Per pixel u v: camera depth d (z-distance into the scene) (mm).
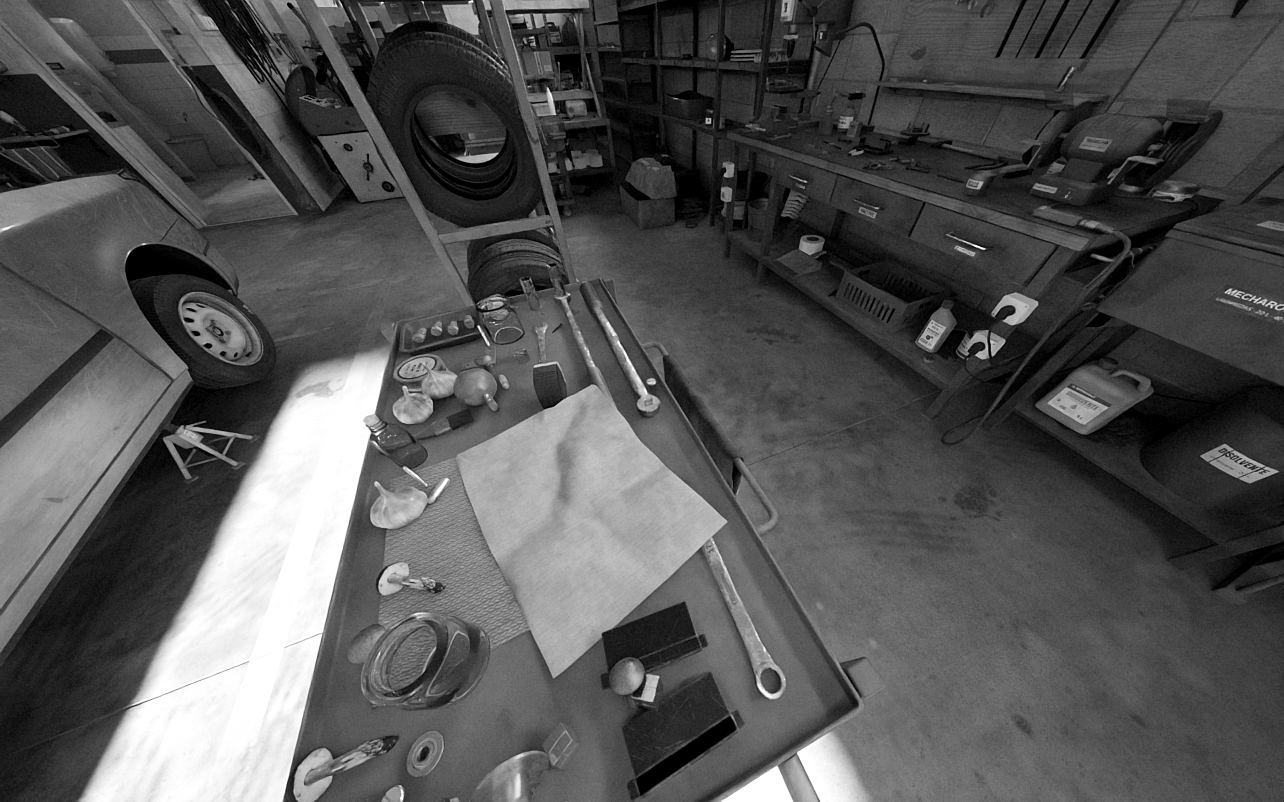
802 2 1787
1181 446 1141
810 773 868
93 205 1356
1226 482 1059
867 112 2098
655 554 403
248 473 1559
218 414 1827
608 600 374
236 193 4901
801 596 1143
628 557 404
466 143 3056
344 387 1942
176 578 1250
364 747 292
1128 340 1428
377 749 294
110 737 959
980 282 1843
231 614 1162
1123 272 1144
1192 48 1104
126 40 5175
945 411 1674
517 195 1375
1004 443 1534
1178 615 1072
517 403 592
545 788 283
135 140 3642
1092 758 870
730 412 1716
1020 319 1169
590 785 283
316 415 1798
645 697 295
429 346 681
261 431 1733
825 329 2171
